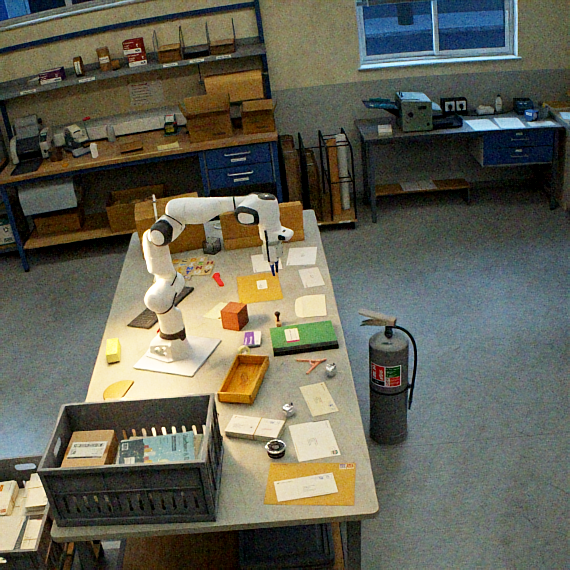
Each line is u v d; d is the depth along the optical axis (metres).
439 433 3.993
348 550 2.782
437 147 6.295
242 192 6.765
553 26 5.452
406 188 6.237
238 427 3.029
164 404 2.857
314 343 3.413
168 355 3.534
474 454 3.814
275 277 4.035
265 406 3.153
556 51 5.585
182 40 5.876
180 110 5.724
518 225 5.781
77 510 2.849
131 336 3.815
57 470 2.619
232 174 5.902
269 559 3.120
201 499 2.634
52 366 5.282
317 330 3.496
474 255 5.487
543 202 6.068
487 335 4.629
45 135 6.256
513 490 3.563
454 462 3.798
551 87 5.794
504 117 5.765
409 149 6.339
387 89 6.013
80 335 5.557
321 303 3.722
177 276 3.345
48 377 5.177
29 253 7.029
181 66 6.056
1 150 6.655
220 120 5.766
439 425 4.044
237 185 5.995
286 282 3.973
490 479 3.653
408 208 6.349
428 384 4.344
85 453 2.795
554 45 5.554
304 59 5.923
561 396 4.036
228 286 4.052
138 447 2.813
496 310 4.838
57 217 6.612
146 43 5.945
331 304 3.712
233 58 5.975
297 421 3.036
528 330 4.595
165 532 2.707
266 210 2.820
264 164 5.859
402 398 3.824
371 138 5.730
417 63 5.808
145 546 3.456
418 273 5.401
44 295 6.223
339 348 3.392
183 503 2.657
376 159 6.435
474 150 5.939
